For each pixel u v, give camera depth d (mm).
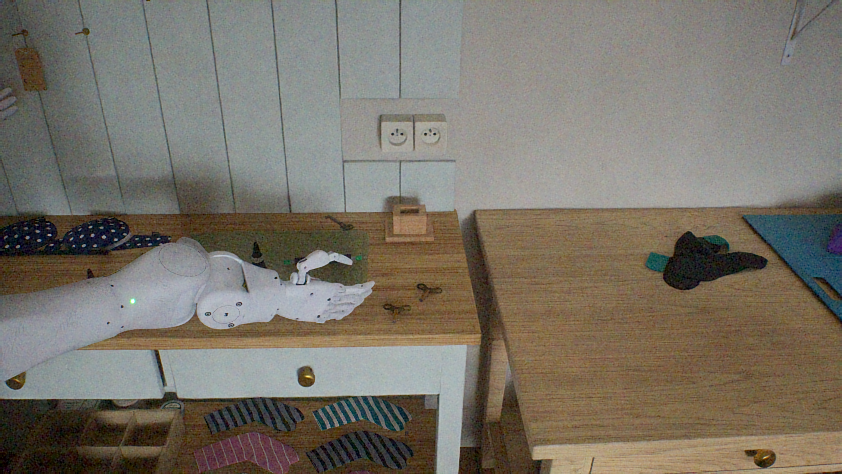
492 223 1422
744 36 1310
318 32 1251
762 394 976
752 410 947
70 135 1328
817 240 1362
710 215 1473
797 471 1029
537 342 1077
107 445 1568
